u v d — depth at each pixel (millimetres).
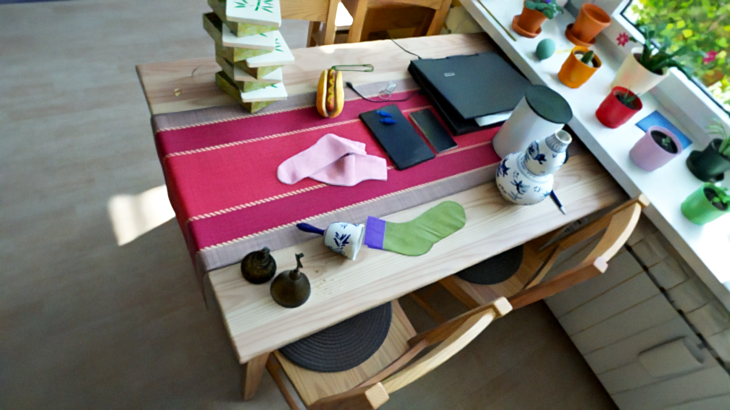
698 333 1373
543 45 1321
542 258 1402
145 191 1638
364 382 949
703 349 1255
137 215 1578
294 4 1188
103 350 1316
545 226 1081
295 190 928
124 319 1379
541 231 1069
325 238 842
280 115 1032
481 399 1567
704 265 1060
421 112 1166
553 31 1489
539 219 1088
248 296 777
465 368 1614
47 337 1292
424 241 946
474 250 977
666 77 1371
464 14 1726
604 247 1006
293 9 1198
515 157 1033
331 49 1222
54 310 1336
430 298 1734
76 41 1935
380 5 1659
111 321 1365
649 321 1377
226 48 873
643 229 1327
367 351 1070
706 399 1288
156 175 1687
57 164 1596
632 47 1432
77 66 1862
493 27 1401
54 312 1333
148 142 1757
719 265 1067
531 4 1315
